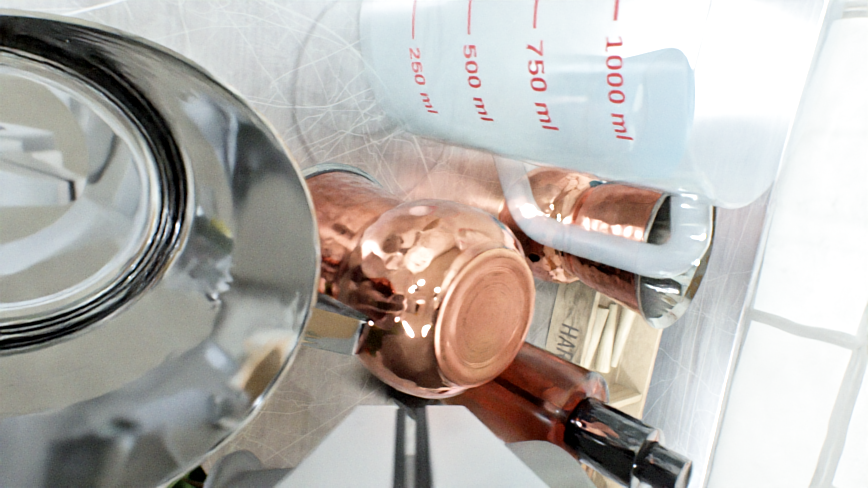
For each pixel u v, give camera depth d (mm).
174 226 192
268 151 116
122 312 179
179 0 189
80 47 125
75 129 176
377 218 190
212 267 163
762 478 441
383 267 169
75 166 178
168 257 188
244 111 107
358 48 239
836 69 403
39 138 171
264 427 250
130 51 105
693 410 464
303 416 264
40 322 179
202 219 173
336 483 68
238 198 148
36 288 179
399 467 79
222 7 198
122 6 179
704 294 455
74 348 165
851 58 397
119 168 186
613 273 264
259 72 212
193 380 135
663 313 288
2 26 110
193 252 175
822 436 412
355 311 166
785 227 425
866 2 392
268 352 127
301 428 264
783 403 429
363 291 172
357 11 235
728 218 441
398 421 92
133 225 193
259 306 137
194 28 194
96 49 119
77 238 183
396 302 165
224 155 142
